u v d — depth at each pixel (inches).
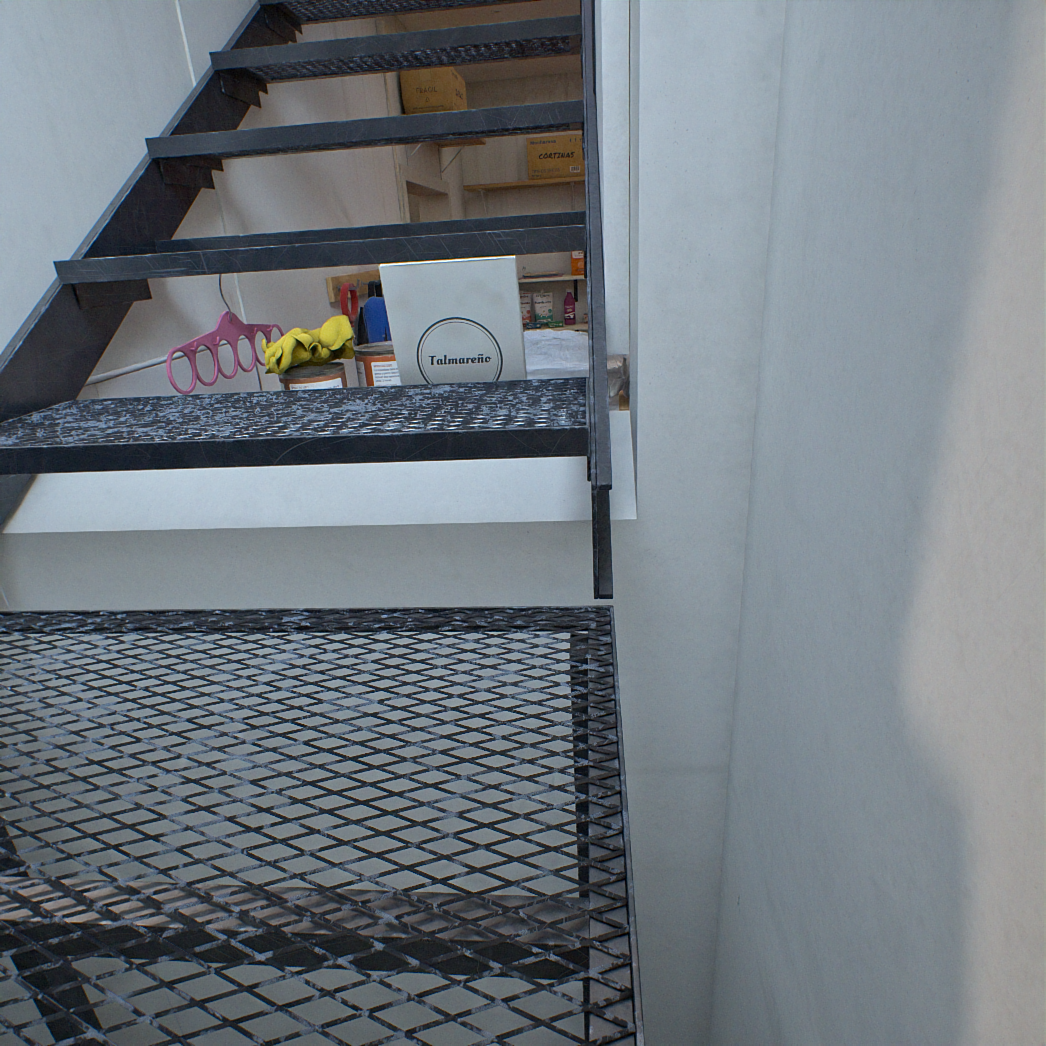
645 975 41.39
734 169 24.05
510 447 25.78
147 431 29.04
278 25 62.82
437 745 35.68
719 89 23.15
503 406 29.81
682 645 31.95
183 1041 12.85
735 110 23.35
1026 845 10.54
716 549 29.87
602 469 25.41
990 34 11.02
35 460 27.80
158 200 44.89
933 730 13.38
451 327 33.21
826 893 19.95
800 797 22.32
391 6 65.05
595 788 18.29
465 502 31.14
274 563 32.16
